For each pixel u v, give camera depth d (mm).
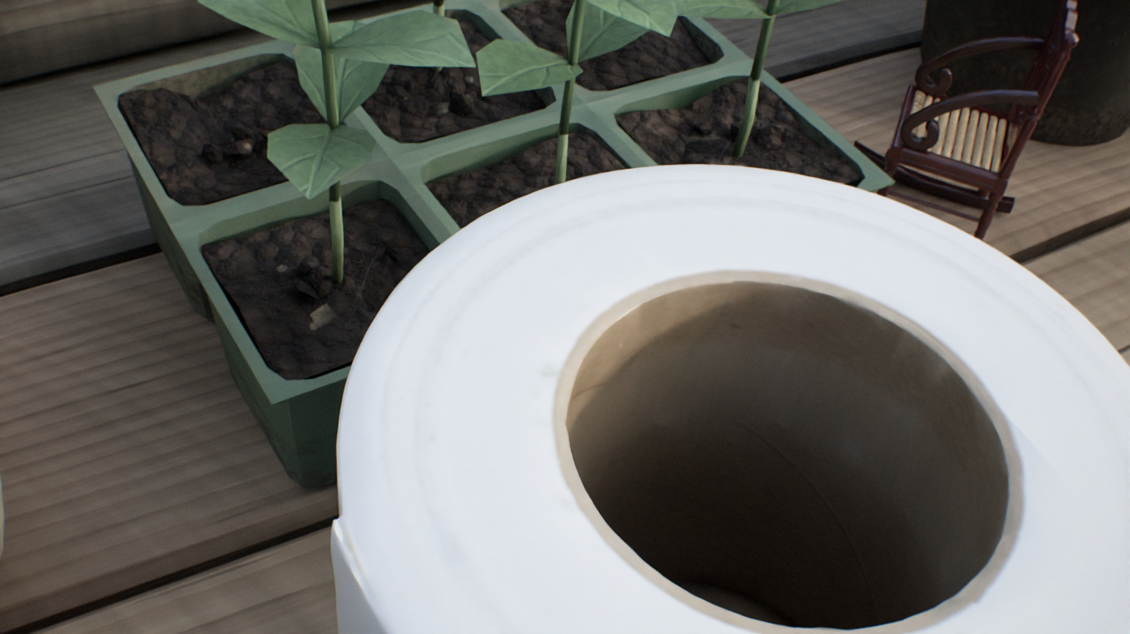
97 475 322
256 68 382
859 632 189
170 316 366
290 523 322
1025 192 456
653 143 372
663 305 240
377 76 289
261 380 286
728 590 320
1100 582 200
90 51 442
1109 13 427
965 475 234
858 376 253
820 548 287
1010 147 392
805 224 257
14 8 414
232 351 327
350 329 307
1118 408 229
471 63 258
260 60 382
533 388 217
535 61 303
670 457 279
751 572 307
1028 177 463
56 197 397
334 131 280
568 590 189
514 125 366
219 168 349
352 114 361
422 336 224
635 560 194
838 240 255
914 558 256
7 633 290
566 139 328
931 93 423
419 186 342
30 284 376
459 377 217
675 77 394
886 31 530
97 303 366
